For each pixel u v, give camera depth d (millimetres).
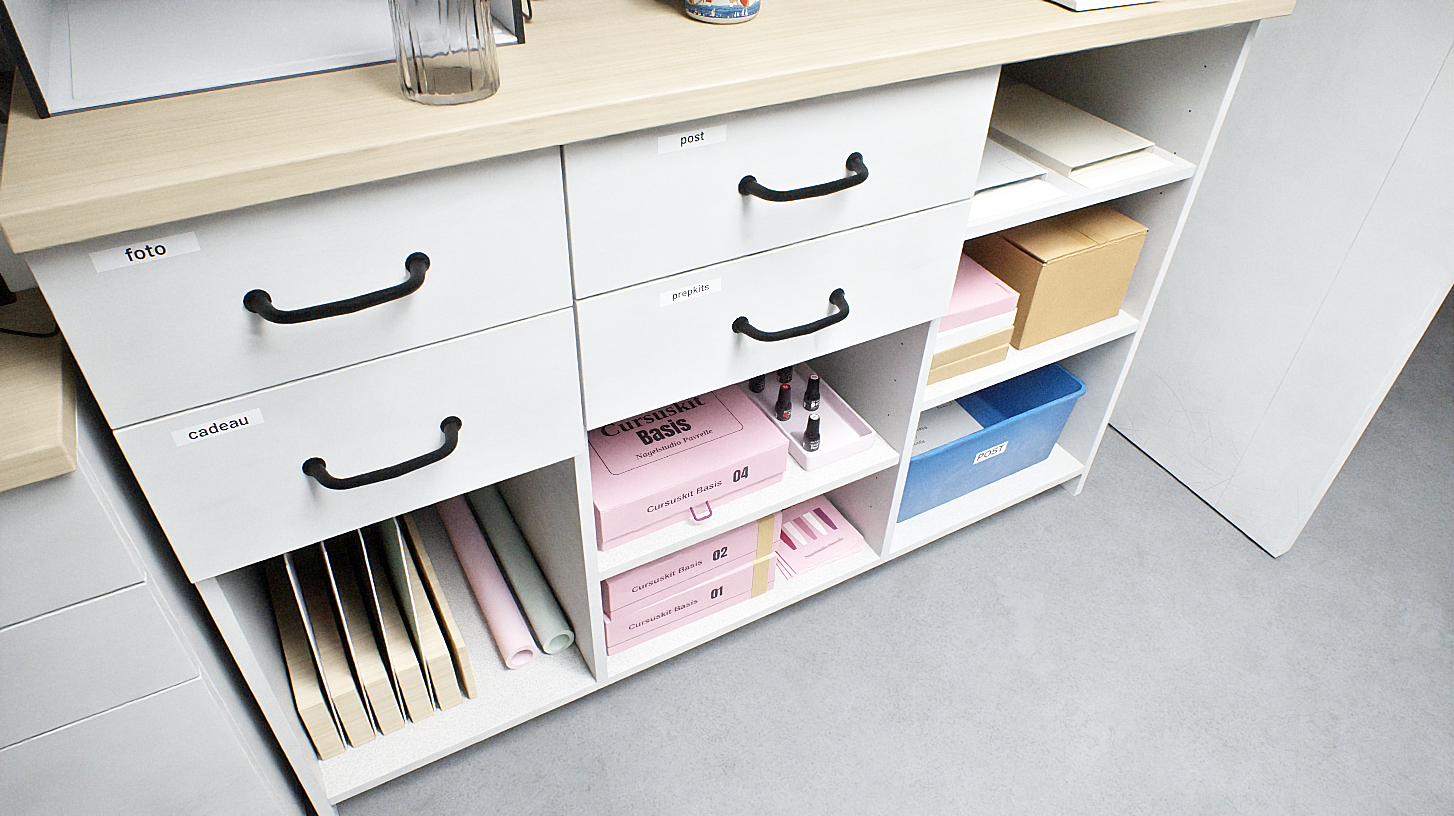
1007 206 1178
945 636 1474
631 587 1259
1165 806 1260
